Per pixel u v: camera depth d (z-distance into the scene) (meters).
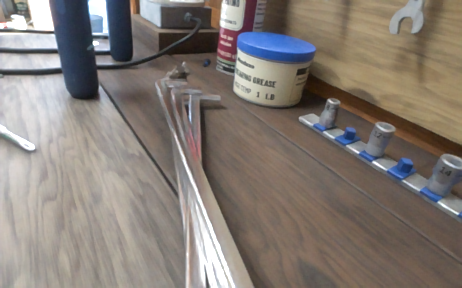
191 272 0.145
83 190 0.205
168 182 0.231
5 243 0.163
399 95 0.325
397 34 0.312
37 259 0.157
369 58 0.344
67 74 0.303
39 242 0.166
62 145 0.246
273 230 0.196
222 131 0.301
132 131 0.281
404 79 0.317
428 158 0.309
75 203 0.194
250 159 0.264
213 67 0.476
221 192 0.222
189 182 0.184
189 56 0.511
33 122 0.270
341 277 0.172
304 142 0.304
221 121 0.320
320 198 0.231
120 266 0.160
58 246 0.165
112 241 0.173
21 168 0.216
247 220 0.201
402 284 0.173
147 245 0.174
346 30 0.360
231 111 0.344
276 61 0.335
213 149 0.270
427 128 0.309
